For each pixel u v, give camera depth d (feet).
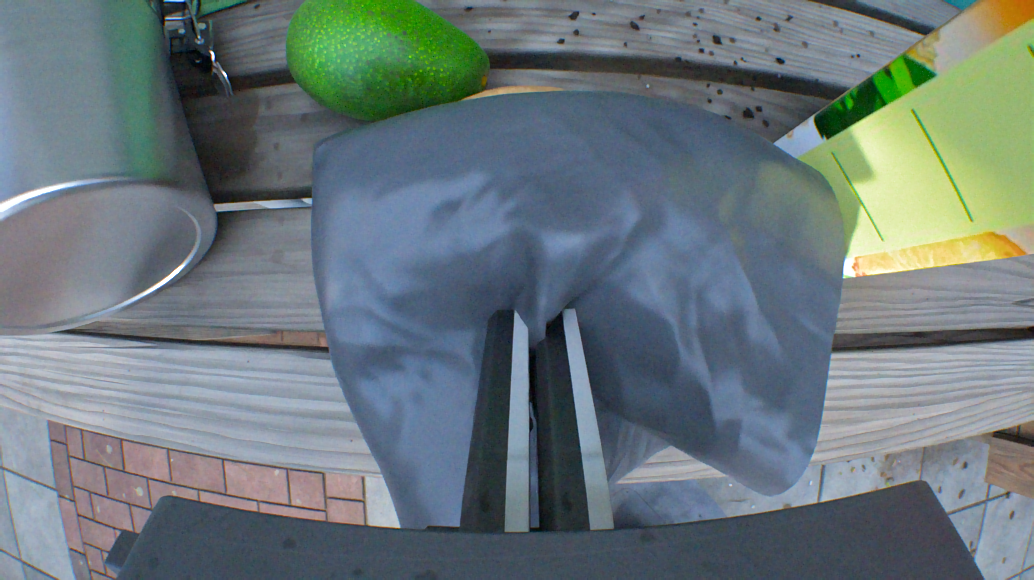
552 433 0.208
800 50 0.647
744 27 0.649
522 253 0.297
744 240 0.341
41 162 0.278
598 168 0.288
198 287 0.629
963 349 0.622
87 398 0.620
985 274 0.629
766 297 0.354
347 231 0.357
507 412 0.222
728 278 0.332
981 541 3.126
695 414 0.329
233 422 0.619
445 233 0.318
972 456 3.176
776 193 0.372
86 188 0.313
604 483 0.178
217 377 0.623
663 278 0.308
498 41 0.646
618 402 0.347
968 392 0.618
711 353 0.326
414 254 0.334
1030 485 1.794
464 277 0.332
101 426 0.618
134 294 0.564
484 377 0.254
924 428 0.616
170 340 0.635
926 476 3.171
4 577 3.092
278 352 0.625
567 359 0.263
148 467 3.187
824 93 0.676
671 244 0.304
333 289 0.373
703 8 0.650
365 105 0.510
